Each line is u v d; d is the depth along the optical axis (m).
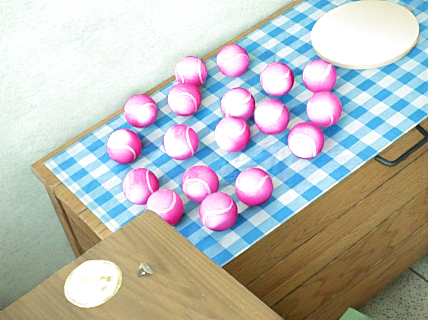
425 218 2.007
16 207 1.981
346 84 1.895
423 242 2.048
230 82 1.974
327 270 1.869
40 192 2.002
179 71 1.945
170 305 1.242
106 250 1.339
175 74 1.958
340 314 1.974
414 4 2.050
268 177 1.671
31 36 1.814
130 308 1.252
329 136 1.793
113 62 1.964
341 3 2.105
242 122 1.782
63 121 1.955
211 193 1.699
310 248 1.800
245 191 1.658
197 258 1.294
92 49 1.917
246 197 1.661
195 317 1.219
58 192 1.833
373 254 1.945
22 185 1.965
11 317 1.280
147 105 1.880
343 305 1.965
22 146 1.920
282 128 1.798
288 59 1.992
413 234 2.007
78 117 1.974
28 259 2.066
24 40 1.808
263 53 2.024
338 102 1.782
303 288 1.847
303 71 1.877
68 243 2.116
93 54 1.924
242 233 1.657
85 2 1.854
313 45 1.988
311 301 1.885
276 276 1.775
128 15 1.932
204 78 1.957
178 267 1.288
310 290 1.865
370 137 1.769
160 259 1.306
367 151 1.743
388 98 1.839
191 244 1.315
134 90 2.033
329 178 1.712
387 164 1.726
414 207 1.960
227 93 1.845
